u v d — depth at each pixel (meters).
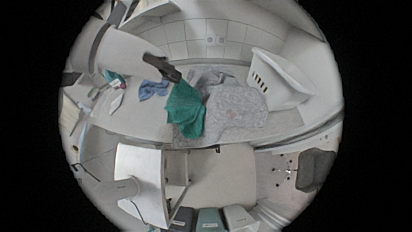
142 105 0.364
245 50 0.452
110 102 0.409
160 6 0.114
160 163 0.275
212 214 0.400
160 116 0.324
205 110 0.276
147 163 0.268
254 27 0.280
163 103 0.363
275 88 0.213
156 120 0.313
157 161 0.279
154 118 0.319
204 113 0.270
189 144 0.256
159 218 0.108
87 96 0.361
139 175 0.228
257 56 0.267
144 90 0.365
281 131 0.251
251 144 0.960
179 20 0.290
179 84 0.196
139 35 0.309
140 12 0.101
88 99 0.402
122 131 0.278
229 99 0.253
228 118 0.212
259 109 0.222
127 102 0.387
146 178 0.226
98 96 0.516
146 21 0.235
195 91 0.252
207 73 0.350
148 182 0.217
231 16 0.258
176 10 0.208
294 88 0.141
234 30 0.336
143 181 0.215
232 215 0.329
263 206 0.314
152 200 0.166
